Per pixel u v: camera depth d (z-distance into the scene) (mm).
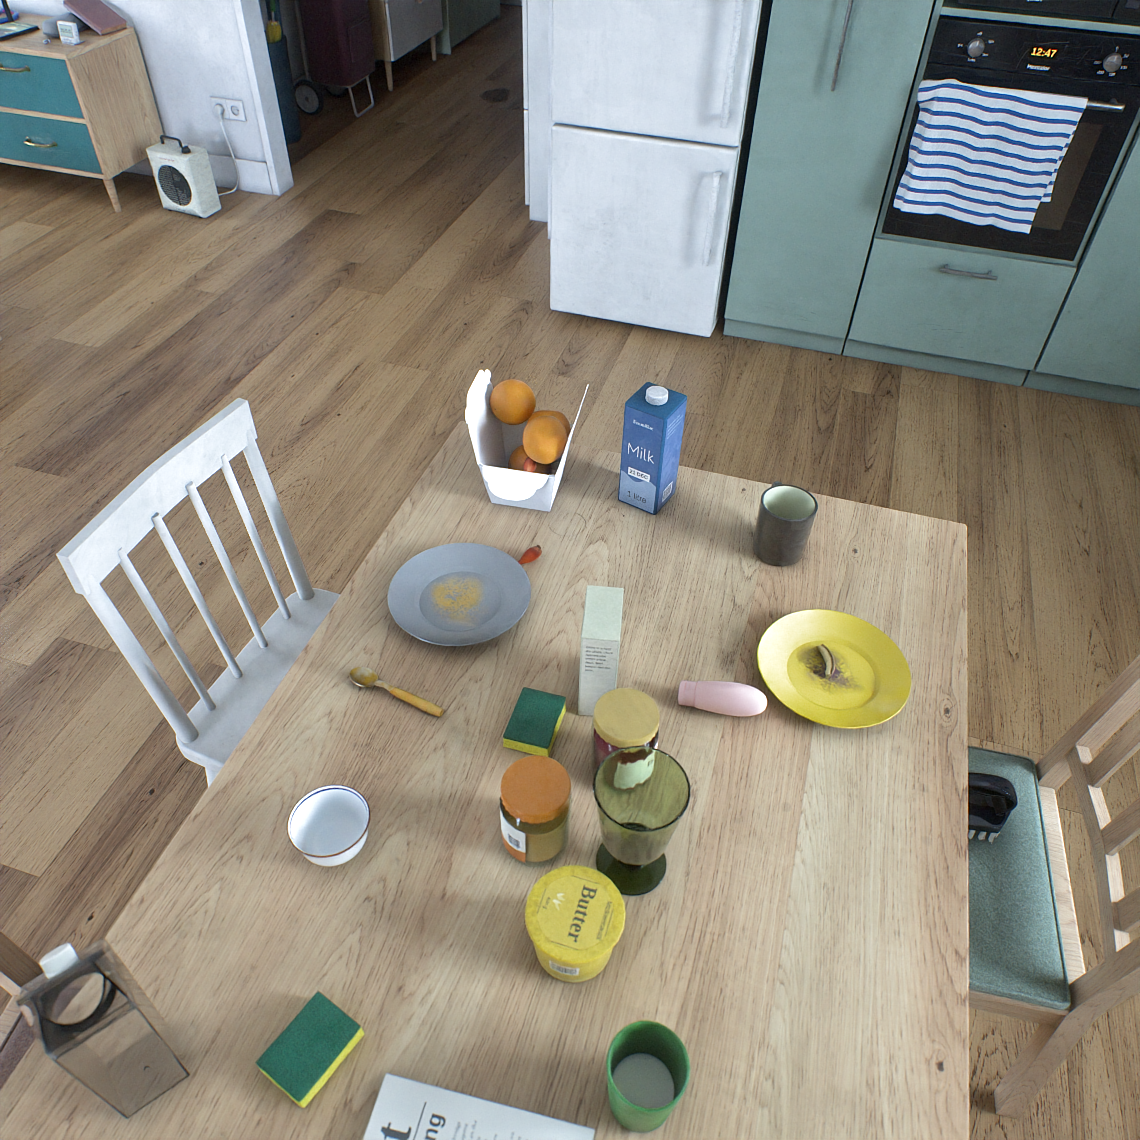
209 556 2412
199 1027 880
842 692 1184
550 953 864
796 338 3214
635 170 2876
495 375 3064
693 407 2958
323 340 3197
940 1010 908
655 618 1276
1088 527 2580
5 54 3518
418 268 3597
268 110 3844
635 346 3218
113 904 1733
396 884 988
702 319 3152
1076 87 2421
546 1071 860
